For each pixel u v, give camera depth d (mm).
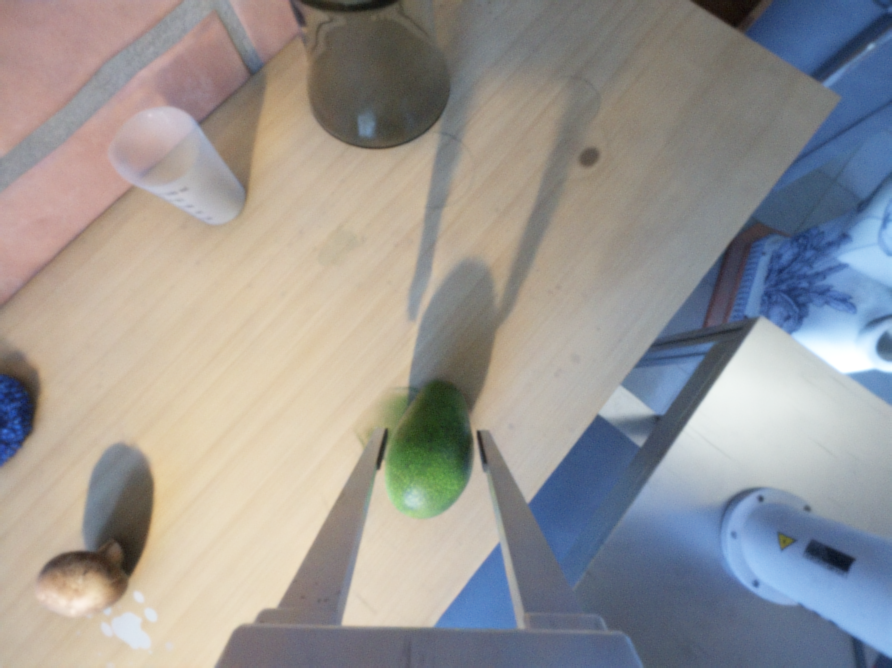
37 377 253
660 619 378
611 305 257
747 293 1049
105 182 265
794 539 332
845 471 401
